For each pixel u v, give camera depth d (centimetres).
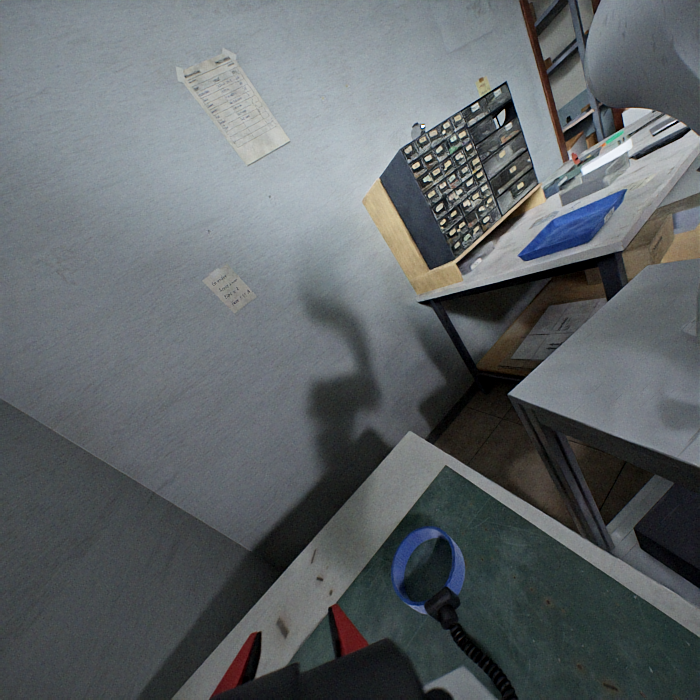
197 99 76.6
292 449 101.1
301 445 102.6
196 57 75.7
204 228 80.9
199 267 81.3
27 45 61.4
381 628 20.9
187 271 80.0
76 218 68.0
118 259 72.6
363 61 98.1
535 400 36.3
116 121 69.5
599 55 19.9
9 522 48.6
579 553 17.5
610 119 221.0
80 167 67.4
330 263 100.3
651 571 50.8
